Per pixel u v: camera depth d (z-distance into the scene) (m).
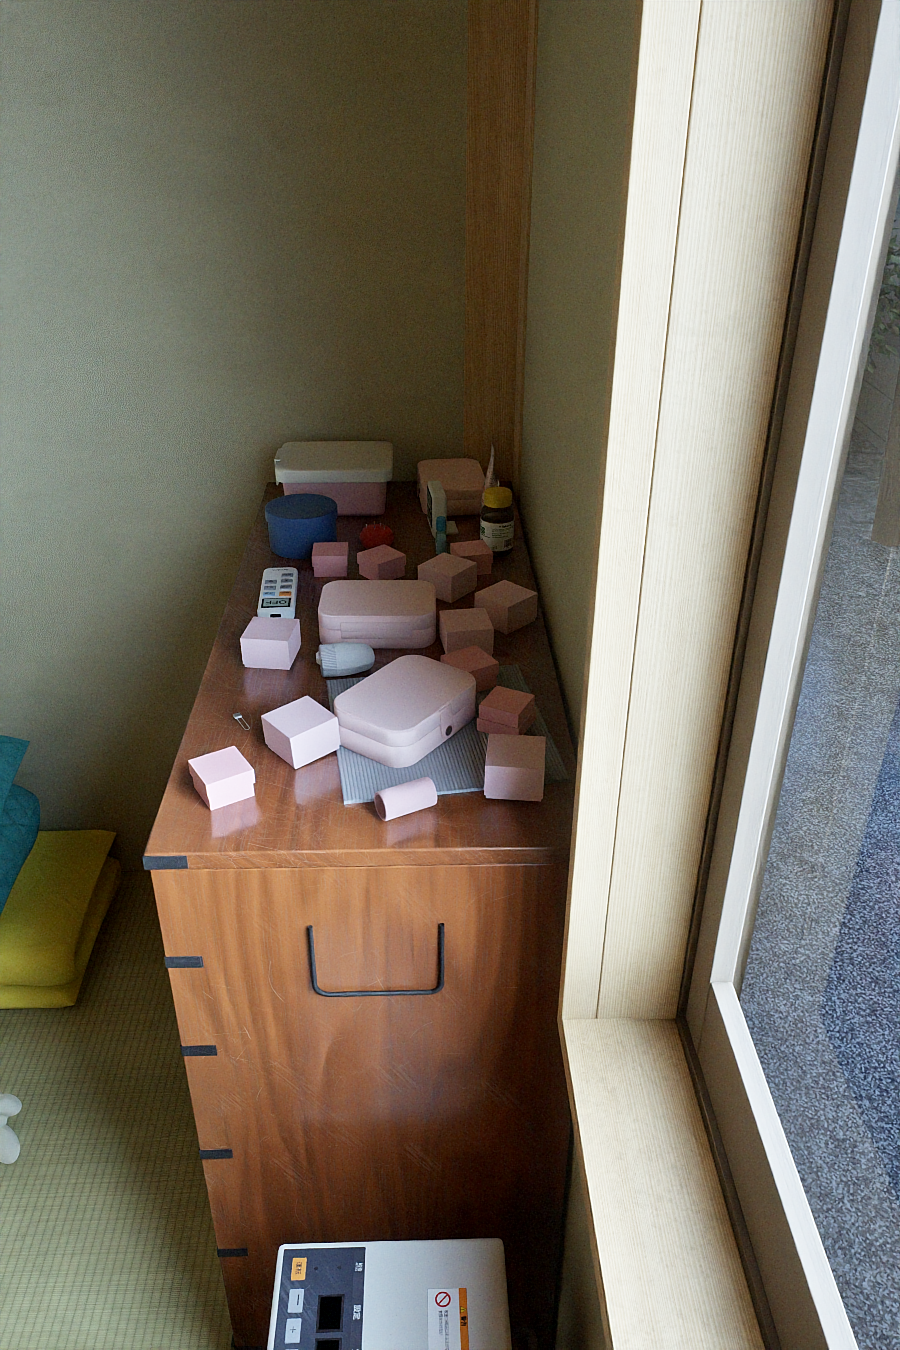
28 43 1.658
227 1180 1.350
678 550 0.829
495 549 1.711
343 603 1.463
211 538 2.083
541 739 1.180
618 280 0.733
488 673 1.345
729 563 0.836
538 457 1.650
